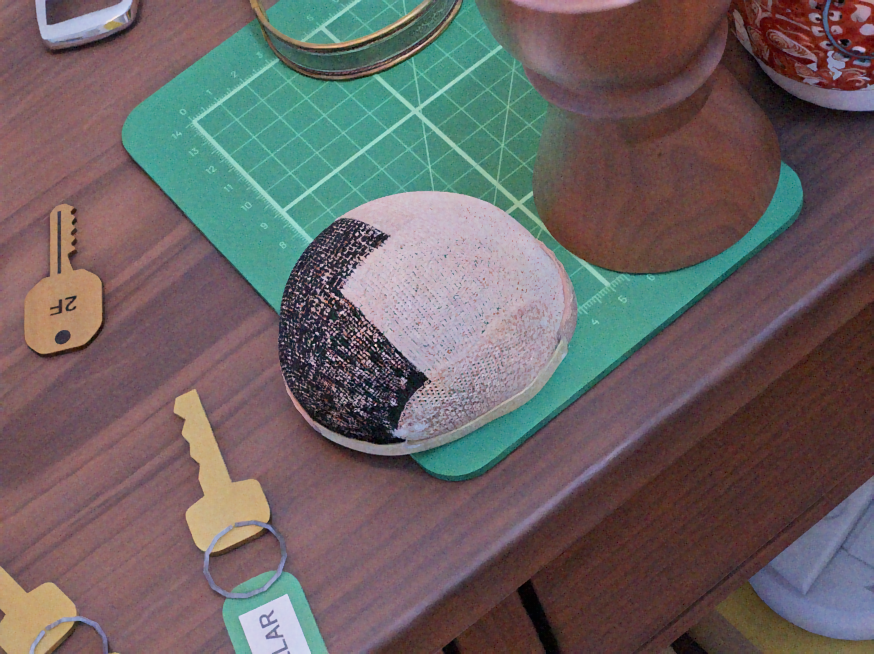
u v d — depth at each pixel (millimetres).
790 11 528
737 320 542
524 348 522
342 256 513
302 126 611
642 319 545
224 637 526
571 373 541
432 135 597
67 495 562
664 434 534
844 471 668
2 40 668
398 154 596
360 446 539
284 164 604
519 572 533
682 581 644
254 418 561
